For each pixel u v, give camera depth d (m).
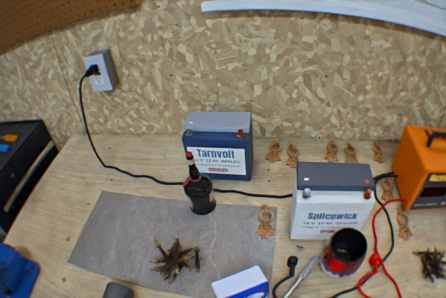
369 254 0.480
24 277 0.458
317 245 0.521
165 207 0.637
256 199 0.635
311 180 0.471
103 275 0.499
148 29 0.642
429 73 0.563
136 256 0.536
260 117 0.771
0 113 0.957
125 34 0.657
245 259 0.517
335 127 0.747
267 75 0.683
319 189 0.464
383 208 0.557
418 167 0.478
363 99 0.670
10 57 0.739
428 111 0.637
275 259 0.511
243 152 0.619
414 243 0.470
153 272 0.505
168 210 0.630
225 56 0.667
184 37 0.647
